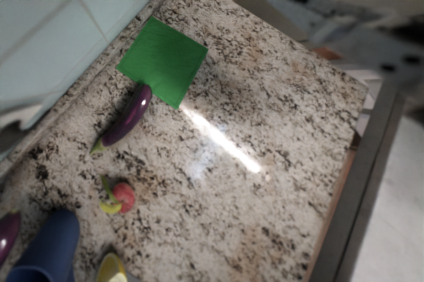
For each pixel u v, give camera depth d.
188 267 0.285
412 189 0.295
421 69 0.119
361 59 0.147
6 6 0.095
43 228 0.272
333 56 1.316
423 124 0.122
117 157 0.340
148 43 0.422
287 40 0.424
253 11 0.648
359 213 0.294
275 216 0.307
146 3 0.377
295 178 0.327
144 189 0.322
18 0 0.099
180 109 0.370
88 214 0.310
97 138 0.352
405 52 0.124
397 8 0.371
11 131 0.186
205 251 0.292
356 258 0.267
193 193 0.320
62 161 0.338
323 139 0.349
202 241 0.296
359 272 0.261
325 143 0.346
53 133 0.356
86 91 0.384
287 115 0.365
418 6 0.348
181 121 0.362
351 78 0.391
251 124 0.359
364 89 0.382
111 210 0.282
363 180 0.318
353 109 0.368
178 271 0.284
